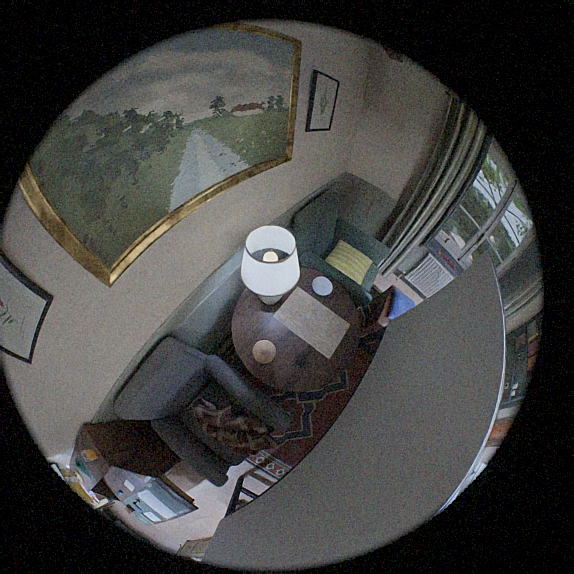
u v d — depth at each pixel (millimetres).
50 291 185
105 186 215
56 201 106
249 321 986
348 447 465
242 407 995
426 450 159
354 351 897
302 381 836
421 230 1149
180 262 638
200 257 722
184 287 747
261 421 876
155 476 466
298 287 1079
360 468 307
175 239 548
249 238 666
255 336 948
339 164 1235
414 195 1034
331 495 267
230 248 867
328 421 1286
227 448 845
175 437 737
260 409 833
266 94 309
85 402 388
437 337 424
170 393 785
